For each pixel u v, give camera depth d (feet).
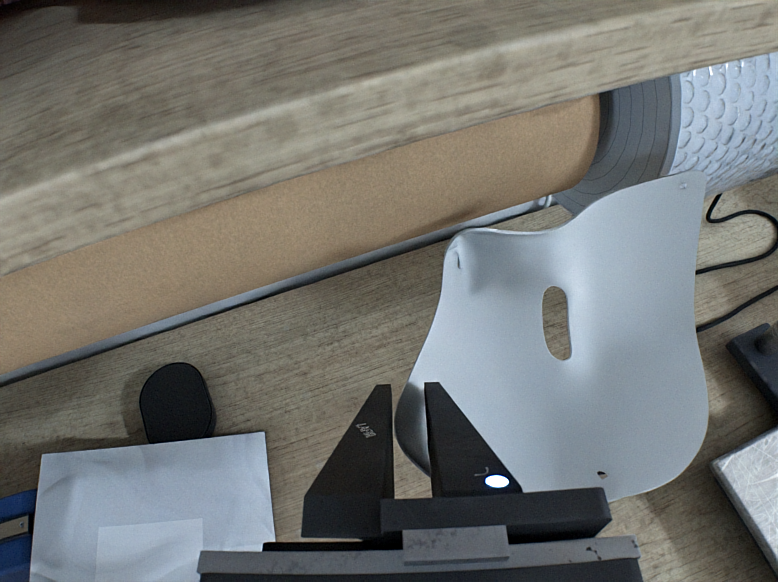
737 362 1.697
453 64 0.278
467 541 0.316
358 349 1.938
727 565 1.363
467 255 0.792
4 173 0.255
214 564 0.328
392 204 0.826
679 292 0.766
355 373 1.879
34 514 1.447
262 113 0.264
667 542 1.428
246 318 2.073
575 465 0.667
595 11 0.295
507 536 0.345
